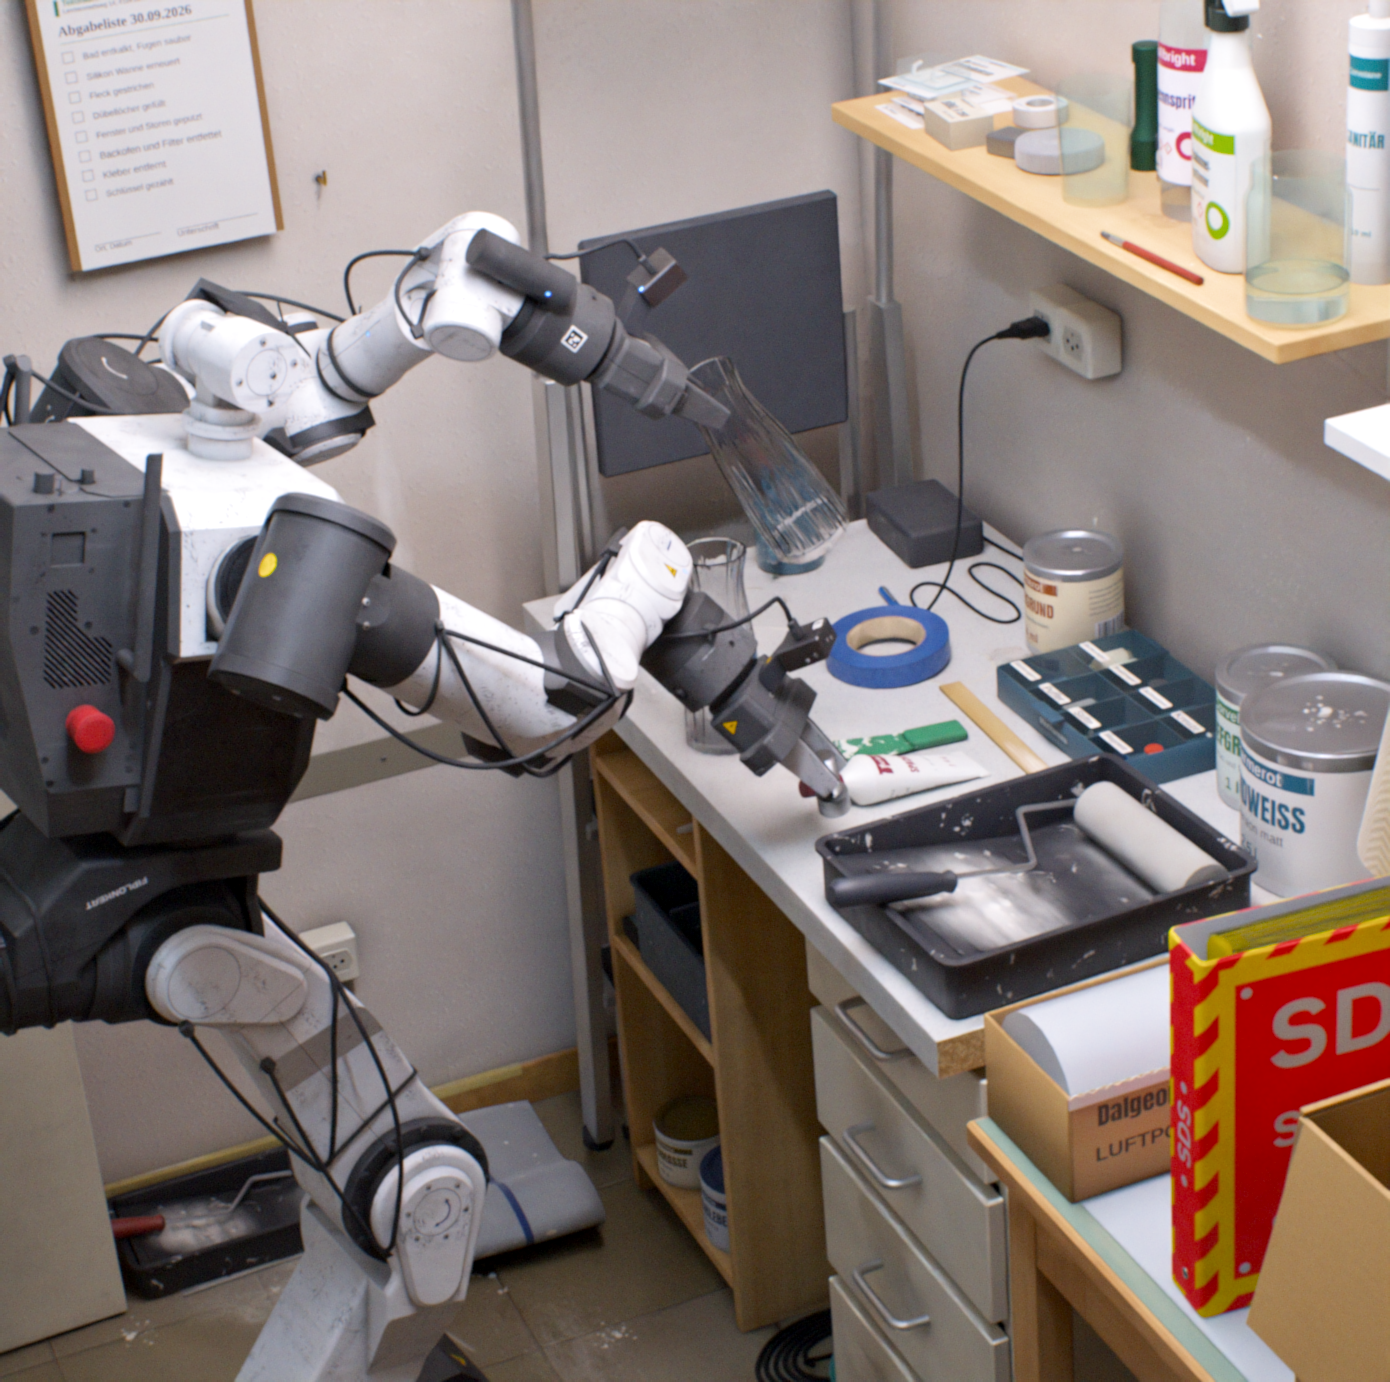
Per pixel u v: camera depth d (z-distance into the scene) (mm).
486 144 3396
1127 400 3121
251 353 2393
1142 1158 2432
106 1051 3661
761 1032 3326
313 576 2263
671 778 3032
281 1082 2653
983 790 2799
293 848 3652
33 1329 3548
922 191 3446
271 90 3276
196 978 2536
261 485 2400
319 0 3258
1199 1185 2229
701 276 3322
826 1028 2914
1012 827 2826
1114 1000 2444
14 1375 3517
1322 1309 2003
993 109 3064
